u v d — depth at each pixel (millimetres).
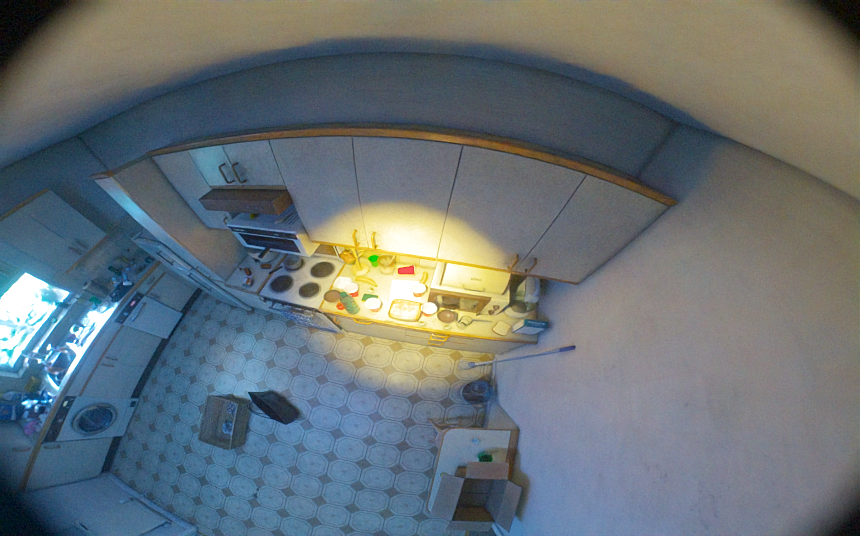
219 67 307
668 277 579
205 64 237
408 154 624
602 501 354
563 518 409
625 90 370
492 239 954
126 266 1240
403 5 123
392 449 1458
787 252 207
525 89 543
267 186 778
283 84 539
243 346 1853
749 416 186
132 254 1340
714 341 358
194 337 1755
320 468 1211
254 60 334
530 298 1368
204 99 524
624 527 221
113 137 548
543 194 694
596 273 1023
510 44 260
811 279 154
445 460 973
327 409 1627
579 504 413
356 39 281
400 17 164
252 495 849
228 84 484
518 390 1424
